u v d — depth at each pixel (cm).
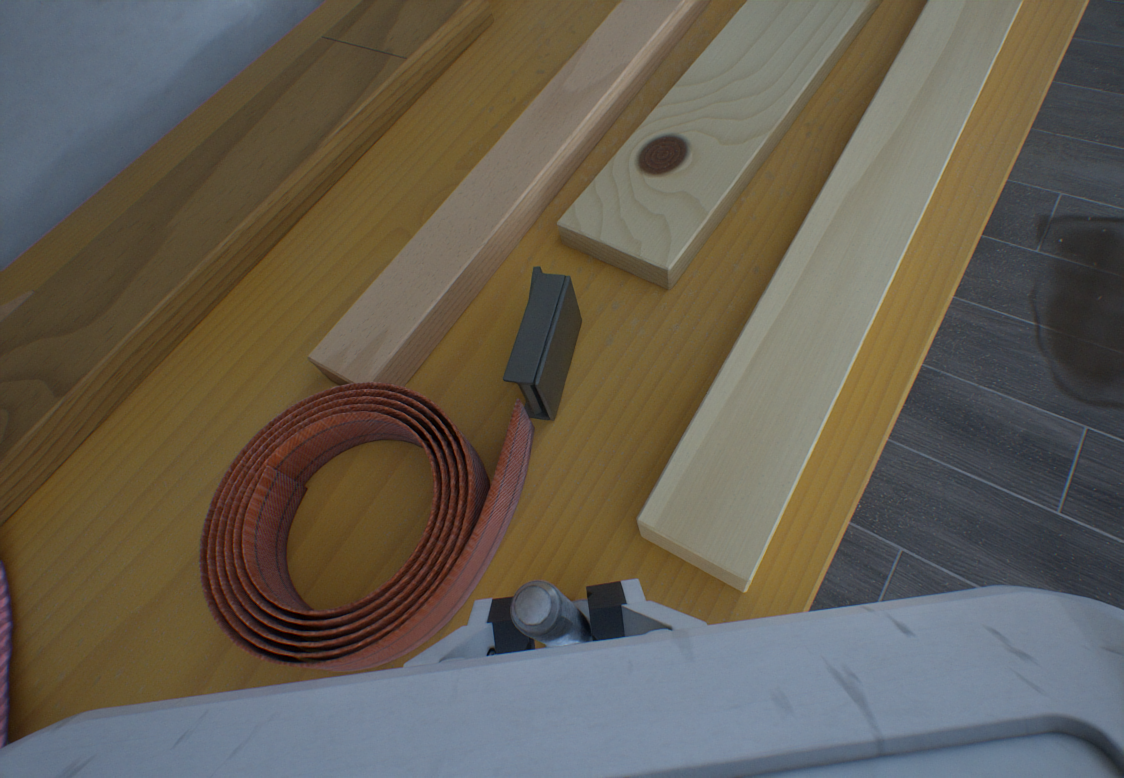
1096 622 9.8
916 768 7.9
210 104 39.6
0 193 35.4
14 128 34.7
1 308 32.4
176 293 28.4
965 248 24.9
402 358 25.2
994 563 94.2
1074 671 9.0
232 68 43.0
